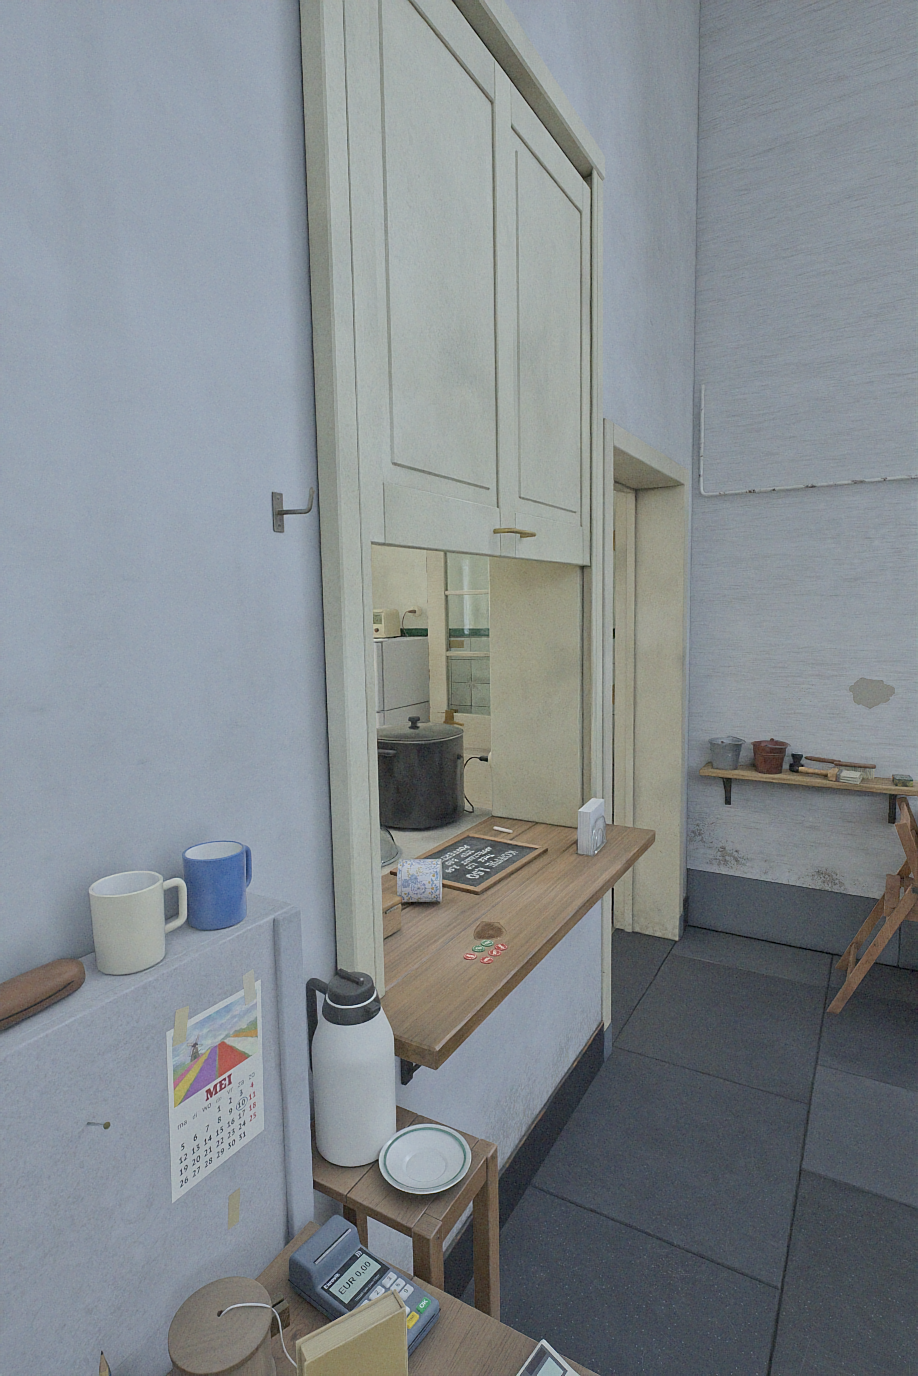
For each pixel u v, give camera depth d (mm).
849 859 3293
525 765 2390
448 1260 1674
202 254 993
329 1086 1109
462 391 1531
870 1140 2213
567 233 1974
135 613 926
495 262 1635
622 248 2469
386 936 1574
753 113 3177
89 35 845
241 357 1059
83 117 843
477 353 1579
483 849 2117
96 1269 781
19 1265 709
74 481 850
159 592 955
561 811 2342
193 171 975
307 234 1166
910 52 2882
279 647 1148
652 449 2824
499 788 2448
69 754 858
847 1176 2077
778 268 3191
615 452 2552
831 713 3268
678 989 3095
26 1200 713
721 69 3222
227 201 1026
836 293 3092
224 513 1043
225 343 1033
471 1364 846
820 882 3364
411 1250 1557
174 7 940
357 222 1194
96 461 873
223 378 1032
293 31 1122
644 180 2646
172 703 980
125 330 899
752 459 3323
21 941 818
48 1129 729
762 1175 2087
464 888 1823
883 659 3145
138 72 900
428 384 1420
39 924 835
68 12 823
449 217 1461
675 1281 1767
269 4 1078
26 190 791
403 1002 1323
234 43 1026
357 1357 717
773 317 3221
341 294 1166
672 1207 1983
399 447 1345
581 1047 2429
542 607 2301
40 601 822
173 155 948
